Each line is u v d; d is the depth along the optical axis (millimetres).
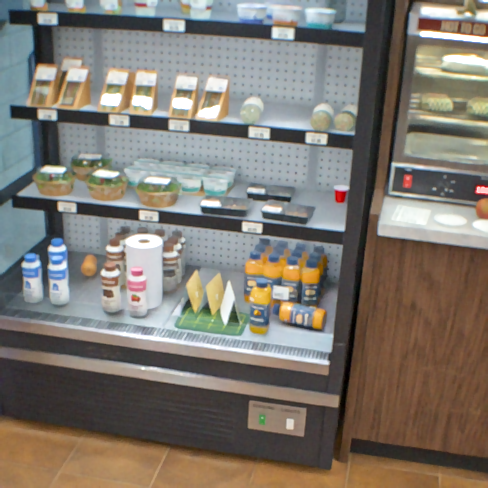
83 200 2756
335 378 2577
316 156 2892
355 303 2848
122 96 2621
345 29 2451
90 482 2709
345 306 2449
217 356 2628
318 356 2621
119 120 2582
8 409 2932
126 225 3078
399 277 2495
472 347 2557
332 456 2731
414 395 2685
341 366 2552
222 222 2640
